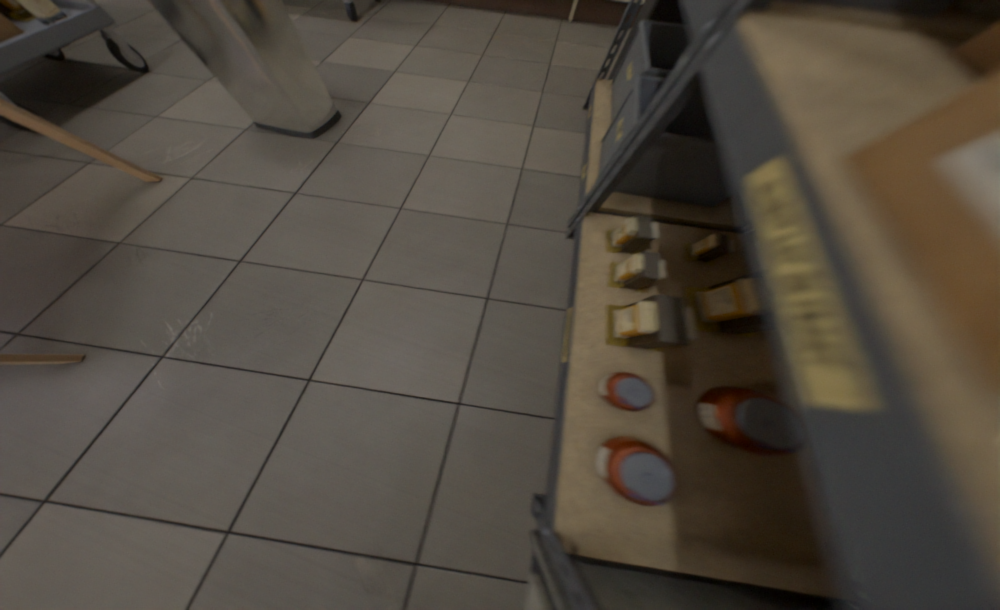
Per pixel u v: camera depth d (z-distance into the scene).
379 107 0.909
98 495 0.410
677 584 0.345
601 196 0.576
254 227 0.653
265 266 0.606
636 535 0.346
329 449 0.453
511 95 0.988
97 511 0.402
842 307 0.125
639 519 0.354
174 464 0.432
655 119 0.367
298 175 0.742
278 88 0.672
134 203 0.667
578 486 0.367
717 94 0.255
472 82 1.019
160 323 0.534
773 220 0.168
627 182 0.602
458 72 1.044
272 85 0.664
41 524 0.391
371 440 0.462
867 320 0.116
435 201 0.725
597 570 0.347
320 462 0.444
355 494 0.427
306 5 1.247
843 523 0.107
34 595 0.359
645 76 0.570
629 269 0.474
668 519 0.355
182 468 0.430
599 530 0.346
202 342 0.522
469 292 0.604
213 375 0.496
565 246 0.679
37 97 0.836
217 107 0.861
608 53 0.818
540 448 0.470
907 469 0.096
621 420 0.408
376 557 0.395
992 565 0.078
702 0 0.331
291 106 0.719
